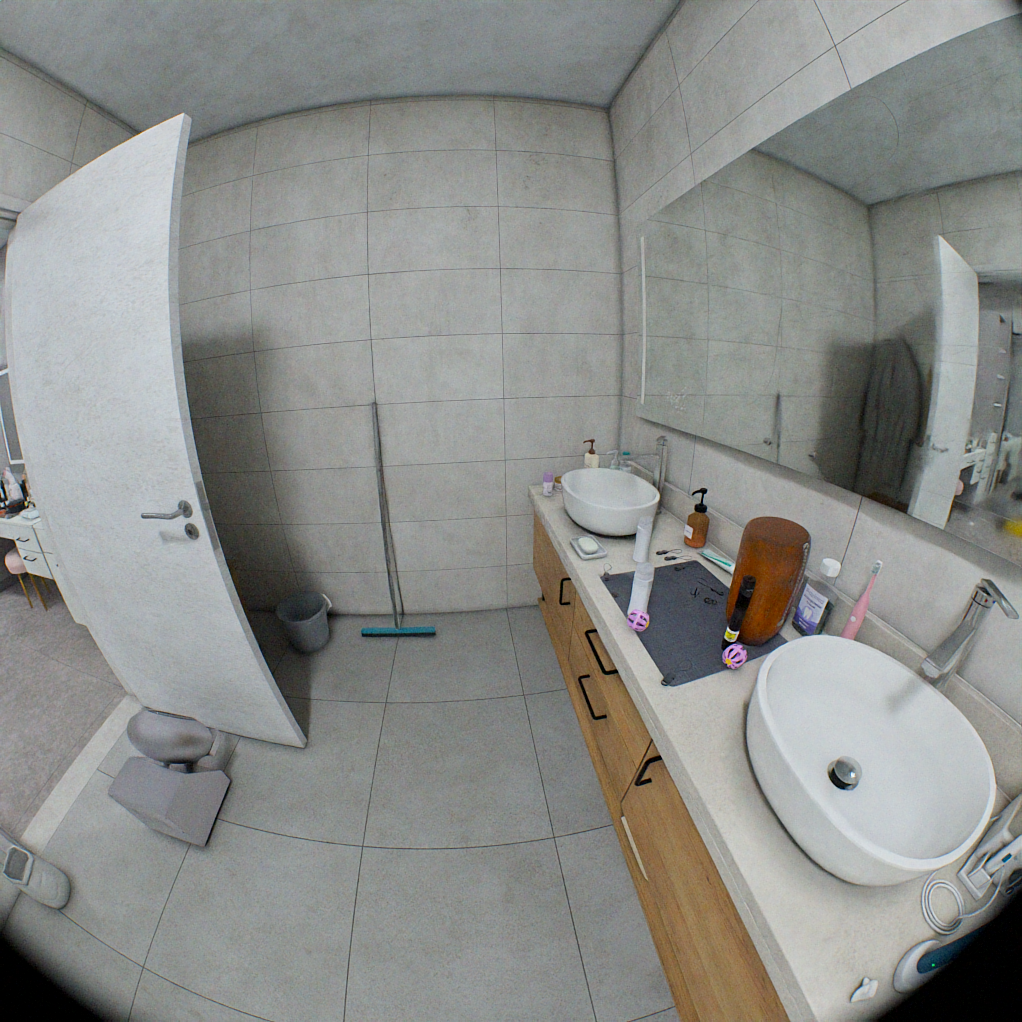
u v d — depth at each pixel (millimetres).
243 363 1416
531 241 1413
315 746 976
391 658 1475
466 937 394
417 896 506
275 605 1730
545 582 1382
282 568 1677
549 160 1322
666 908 282
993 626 173
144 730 570
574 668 976
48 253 500
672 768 375
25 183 416
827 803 162
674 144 896
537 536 1520
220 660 837
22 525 978
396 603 1782
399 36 813
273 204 1254
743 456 840
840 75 283
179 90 739
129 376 622
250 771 812
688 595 736
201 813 549
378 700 1230
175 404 650
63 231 494
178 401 651
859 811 168
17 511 1089
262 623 1627
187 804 519
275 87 941
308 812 718
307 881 492
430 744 1040
